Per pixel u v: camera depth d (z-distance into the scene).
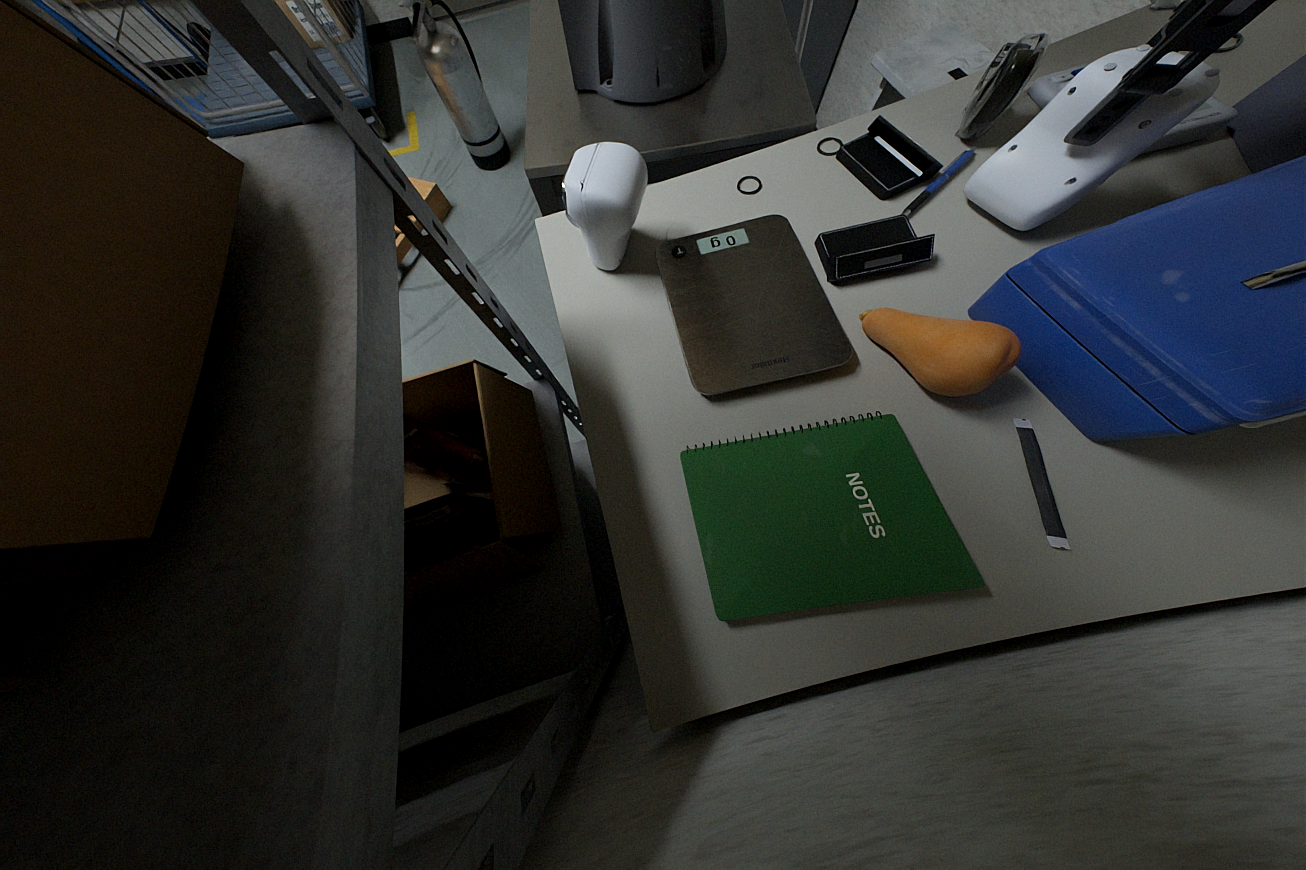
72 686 0.135
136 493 0.136
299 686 0.127
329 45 1.496
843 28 1.233
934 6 0.993
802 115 0.521
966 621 0.287
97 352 0.141
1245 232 0.293
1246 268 0.283
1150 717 0.210
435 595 0.420
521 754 0.214
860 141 0.467
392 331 0.209
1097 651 0.272
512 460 0.436
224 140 0.245
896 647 0.284
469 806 0.295
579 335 0.418
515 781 0.202
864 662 0.282
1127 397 0.290
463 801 0.305
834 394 0.362
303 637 0.132
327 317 0.186
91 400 0.136
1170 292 0.282
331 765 0.119
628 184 0.359
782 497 0.319
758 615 0.288
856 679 0.300
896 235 0.408
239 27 0.210
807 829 0.186
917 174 0.446
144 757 0.125
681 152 0.535
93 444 0.133
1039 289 0.314
